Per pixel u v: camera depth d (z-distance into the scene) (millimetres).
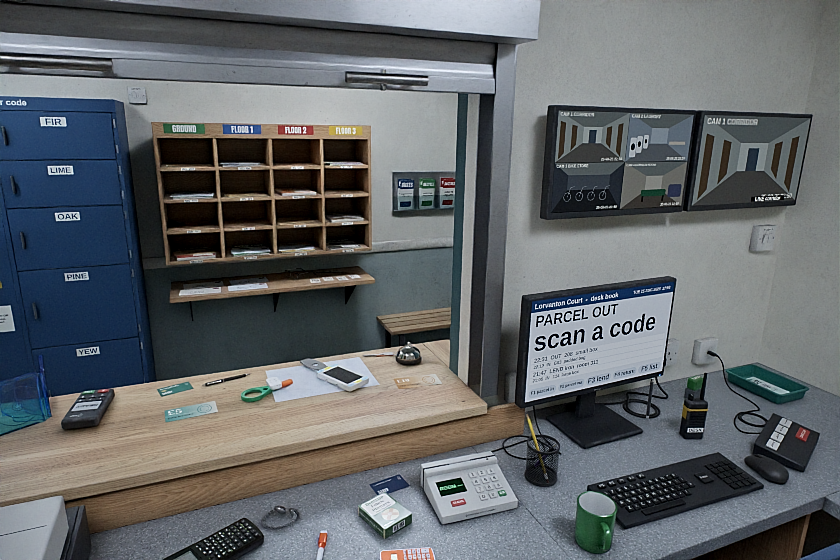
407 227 3825
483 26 1175
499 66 1304
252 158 3312
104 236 2714
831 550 1145
